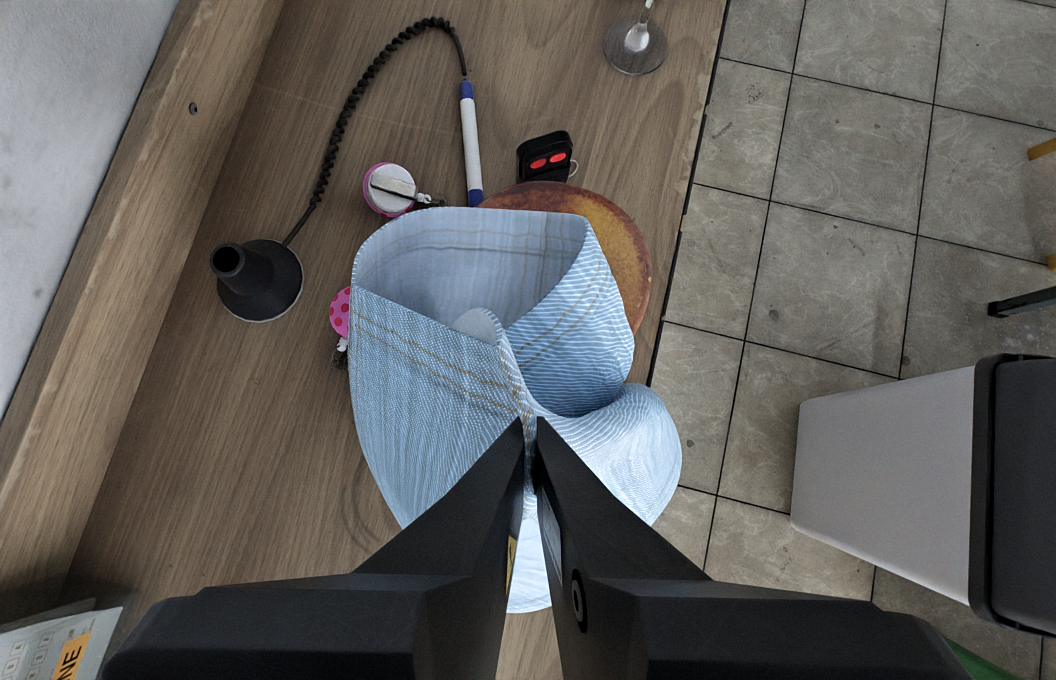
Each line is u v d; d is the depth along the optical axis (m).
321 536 0.341
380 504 0.344
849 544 1.030
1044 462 0.695
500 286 0.231
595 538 0.077
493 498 0.088
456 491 0.090
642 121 0.392
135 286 0.334
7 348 0.281
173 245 0.358
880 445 0.993
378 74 0.400
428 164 0.387
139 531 0.342
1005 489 0.729
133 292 0.334
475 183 0.373
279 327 0.366
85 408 0.319
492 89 0.398
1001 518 0.727
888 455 0.967
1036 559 0.680
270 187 0.385
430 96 0.397
